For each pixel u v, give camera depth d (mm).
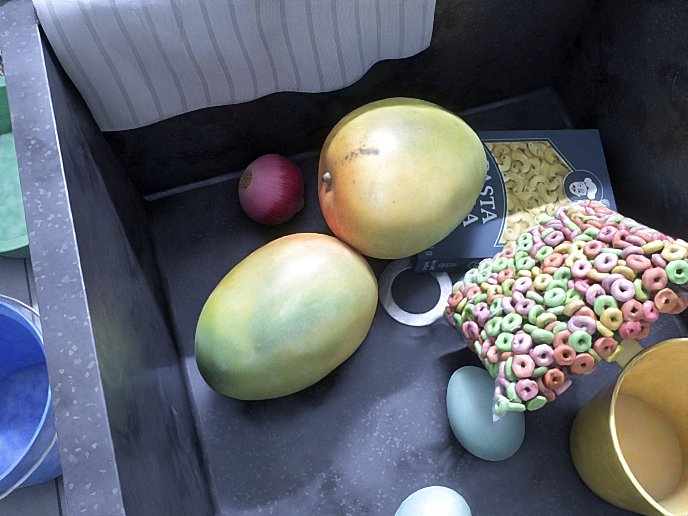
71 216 341
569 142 600
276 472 513
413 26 488
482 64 589
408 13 474
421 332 561
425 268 573
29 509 1037
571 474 516
